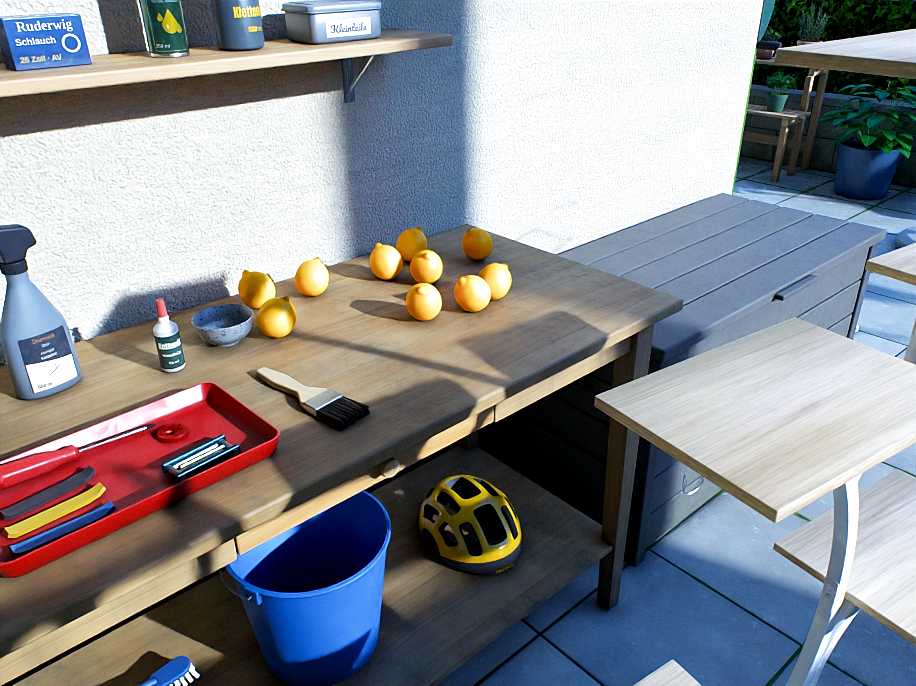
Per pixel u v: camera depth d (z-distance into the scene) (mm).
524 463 2100
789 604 1784
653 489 1821
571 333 1304
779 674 1618
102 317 1343
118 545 860
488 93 1764
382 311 1392
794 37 5161
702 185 2524
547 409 1954
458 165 1777
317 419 1079
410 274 1546
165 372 1205
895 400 710
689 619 1747
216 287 1469
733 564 1897
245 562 1400
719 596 1807
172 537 870
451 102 1700
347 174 1581
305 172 1513
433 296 1318
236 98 1370
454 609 1521
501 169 1875
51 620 779
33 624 768
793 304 2001
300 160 1497
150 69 1087
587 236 2201
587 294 1446
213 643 1459
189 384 1171
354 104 1536
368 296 1452
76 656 1441
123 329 1341
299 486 947
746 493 597
